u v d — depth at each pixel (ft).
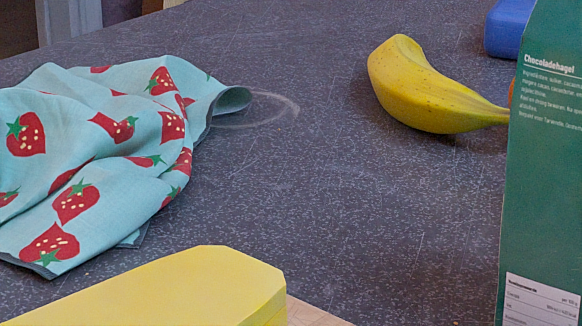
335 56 2.897
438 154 2.383
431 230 2.096
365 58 2.884
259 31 3.066
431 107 2.385
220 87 2.628
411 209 2.168
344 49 2.942
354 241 2.060
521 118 1.595
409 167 2.329
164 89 2.482
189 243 2.054
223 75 2.782
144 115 2.241
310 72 2.799
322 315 1.748
